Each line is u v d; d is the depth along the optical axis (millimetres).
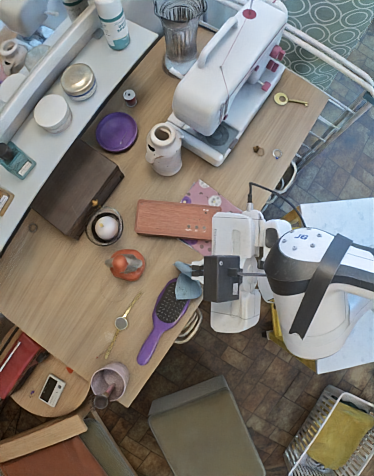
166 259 859
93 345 838
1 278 855
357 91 1798
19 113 641
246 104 829
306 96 901
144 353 819
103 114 897
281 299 448
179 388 1646
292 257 422
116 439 1618
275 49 726
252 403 1636
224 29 613
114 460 1211
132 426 1626
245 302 606
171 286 833
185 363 1659
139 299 850
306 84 905
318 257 411
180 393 1486
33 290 852
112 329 842
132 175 880
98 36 677
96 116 942
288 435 1616
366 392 1634
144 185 877
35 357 1025
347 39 873
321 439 1513
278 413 1629
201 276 682
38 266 858
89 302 849
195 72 642
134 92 903
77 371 832
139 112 897
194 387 1499
